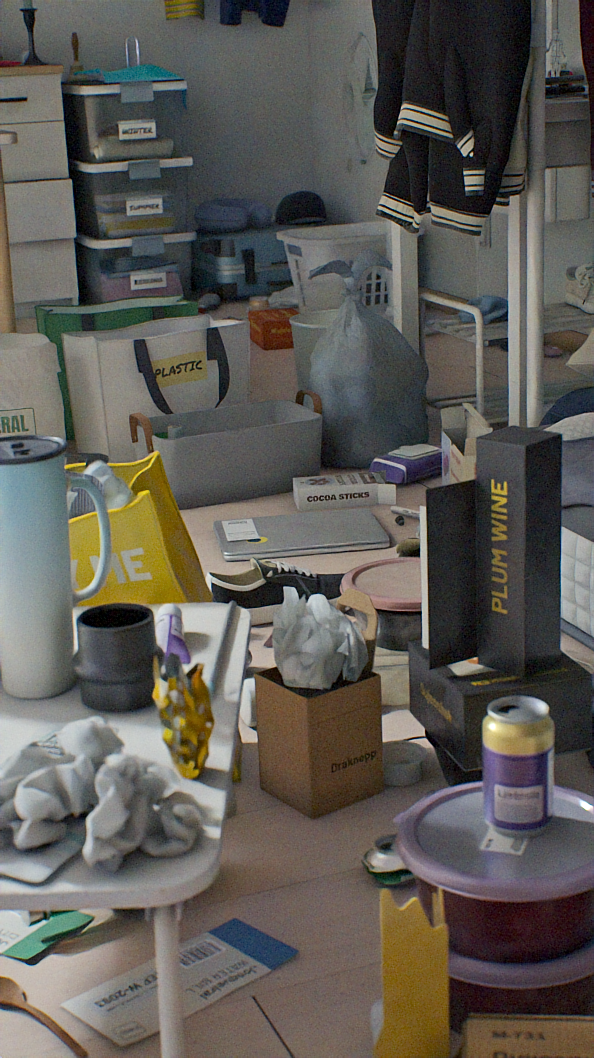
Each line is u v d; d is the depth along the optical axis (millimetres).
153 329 3620
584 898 1449
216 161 5983
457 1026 1509
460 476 3077
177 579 1943
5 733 1558
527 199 3005
